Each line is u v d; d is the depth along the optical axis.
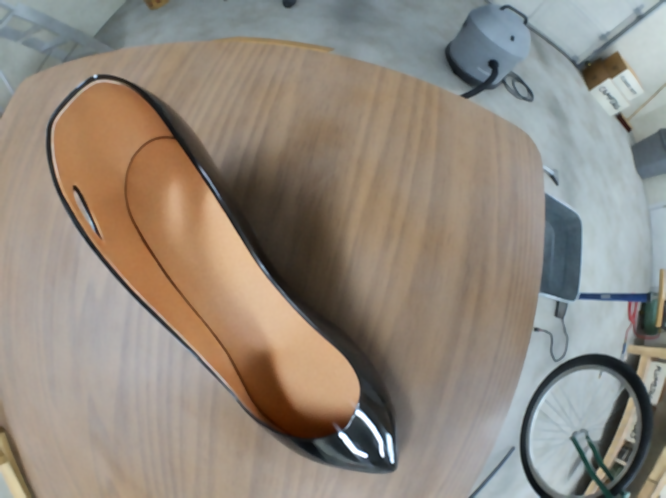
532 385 0.965
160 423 0.132
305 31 0.983
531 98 1.134
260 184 0.156
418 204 0.167
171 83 0.154
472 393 0.161
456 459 0.155
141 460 0.124
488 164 0.178
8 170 0.120
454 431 0.157
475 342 0.164
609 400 1.065
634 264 1.195
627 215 1.222
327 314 0.154
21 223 0.123
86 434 0.117
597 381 1.045
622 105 1.135
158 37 0.892
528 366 0.968
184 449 0.132
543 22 1.143
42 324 0.121
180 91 0.154
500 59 0.791
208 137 0.154
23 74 0.439
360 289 0.157
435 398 0.157
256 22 0.961
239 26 0.948
